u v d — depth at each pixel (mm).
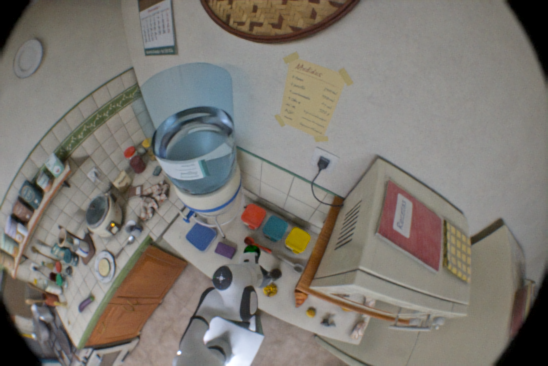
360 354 480
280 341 1066
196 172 425
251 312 364
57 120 367
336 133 448
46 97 244
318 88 381
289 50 343
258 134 614
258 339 629
